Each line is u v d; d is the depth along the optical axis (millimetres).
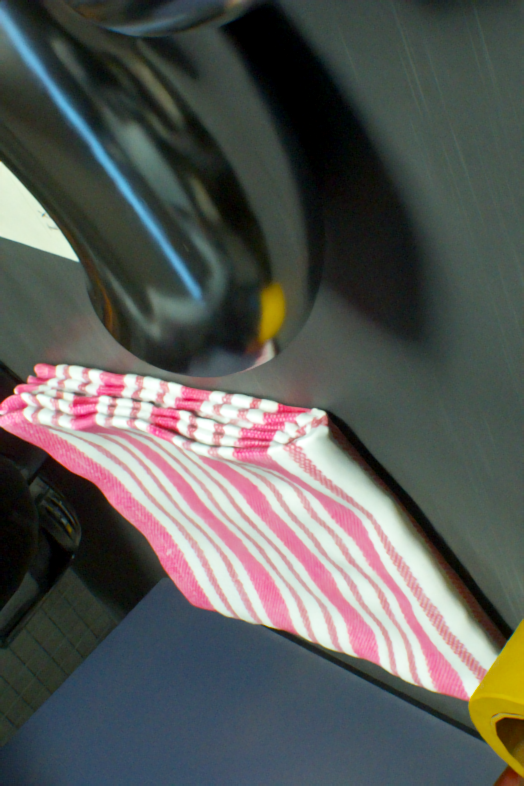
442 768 700
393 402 474
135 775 754
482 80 314
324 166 385
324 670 760
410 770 705
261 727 749
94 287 371
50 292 599
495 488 476
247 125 334
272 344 382
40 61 314
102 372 630
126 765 759
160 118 322
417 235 383
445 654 572
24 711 3268
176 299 353
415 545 530
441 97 329
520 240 354
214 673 781
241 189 337
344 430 518
